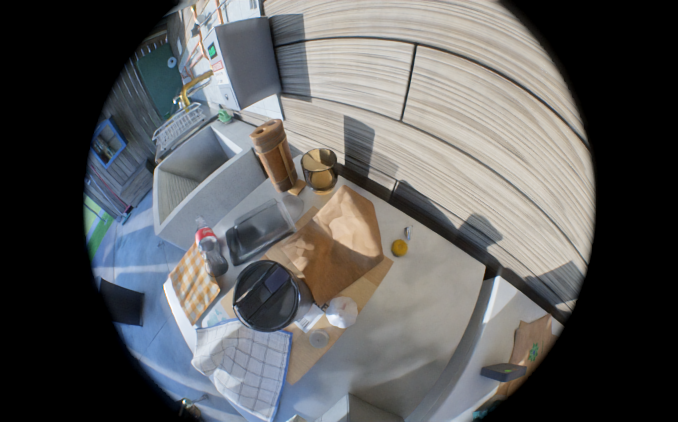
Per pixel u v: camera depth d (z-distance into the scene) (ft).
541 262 0.530
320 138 1.414
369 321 0.733
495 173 0.609
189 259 0.892
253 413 0.321
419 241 0.993
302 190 1.268
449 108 0.585
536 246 0.541
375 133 1.003
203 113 3.009
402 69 0.590
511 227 0.663
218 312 0.714
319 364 0.591
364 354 0.622
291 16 0.593
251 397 0.395
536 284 0.609
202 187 1.396
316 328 0.703
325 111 1.133
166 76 3.189
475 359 0.475
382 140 1.007
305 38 0.710
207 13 0.670
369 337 0.679
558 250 0.387
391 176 1.184
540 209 0.462
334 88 0.925
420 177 1.001
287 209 1.167
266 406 0.380
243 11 0.605
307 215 1.115
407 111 0.752
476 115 0.510
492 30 0.193
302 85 1.059
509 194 0.586
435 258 0.916
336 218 0.974
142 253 3.360
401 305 0.771
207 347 0.498
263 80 0.991
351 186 1.278
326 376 0.548
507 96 0.342
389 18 0.410
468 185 0.772
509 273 0.827
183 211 1.275
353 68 0.738
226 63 0.676
